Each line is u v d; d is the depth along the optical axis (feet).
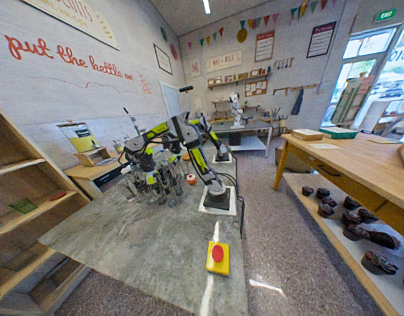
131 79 5.188
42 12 2.551
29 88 2.412
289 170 5.802
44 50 2.610
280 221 3.379
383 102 7.780
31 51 2.420
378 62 7.589
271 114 11.217
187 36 9.651
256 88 10.375
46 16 2.617
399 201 1.013
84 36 3.394
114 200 2.082
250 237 3.093
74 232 1.507
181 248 1.161
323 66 8.418
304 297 1.949
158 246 1.208
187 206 1.710
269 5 7.537
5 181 2.095
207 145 10.063
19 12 2.241
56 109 2.843
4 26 2.081
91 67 3.609
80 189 2.814
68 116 3.078
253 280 2.277
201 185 2.163
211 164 2.953
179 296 0.831
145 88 6.092
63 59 2.948
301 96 9.409
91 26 3.525
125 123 4.881
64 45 2.958
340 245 1.938
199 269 0.975
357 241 1.943
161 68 7.452
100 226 1.554
